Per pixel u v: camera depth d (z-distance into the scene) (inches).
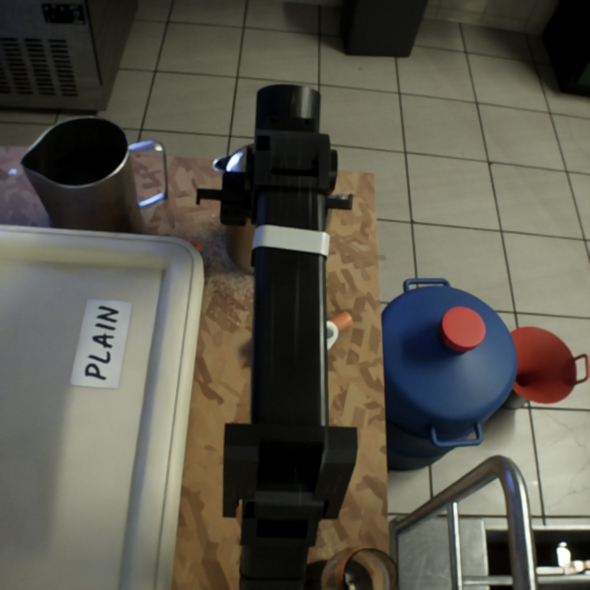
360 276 38.07
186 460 31.55
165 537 21.21
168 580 20.79
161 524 21.45
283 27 93.50
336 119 84.31
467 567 39.72
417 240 75.32
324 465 15.43
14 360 24.32
